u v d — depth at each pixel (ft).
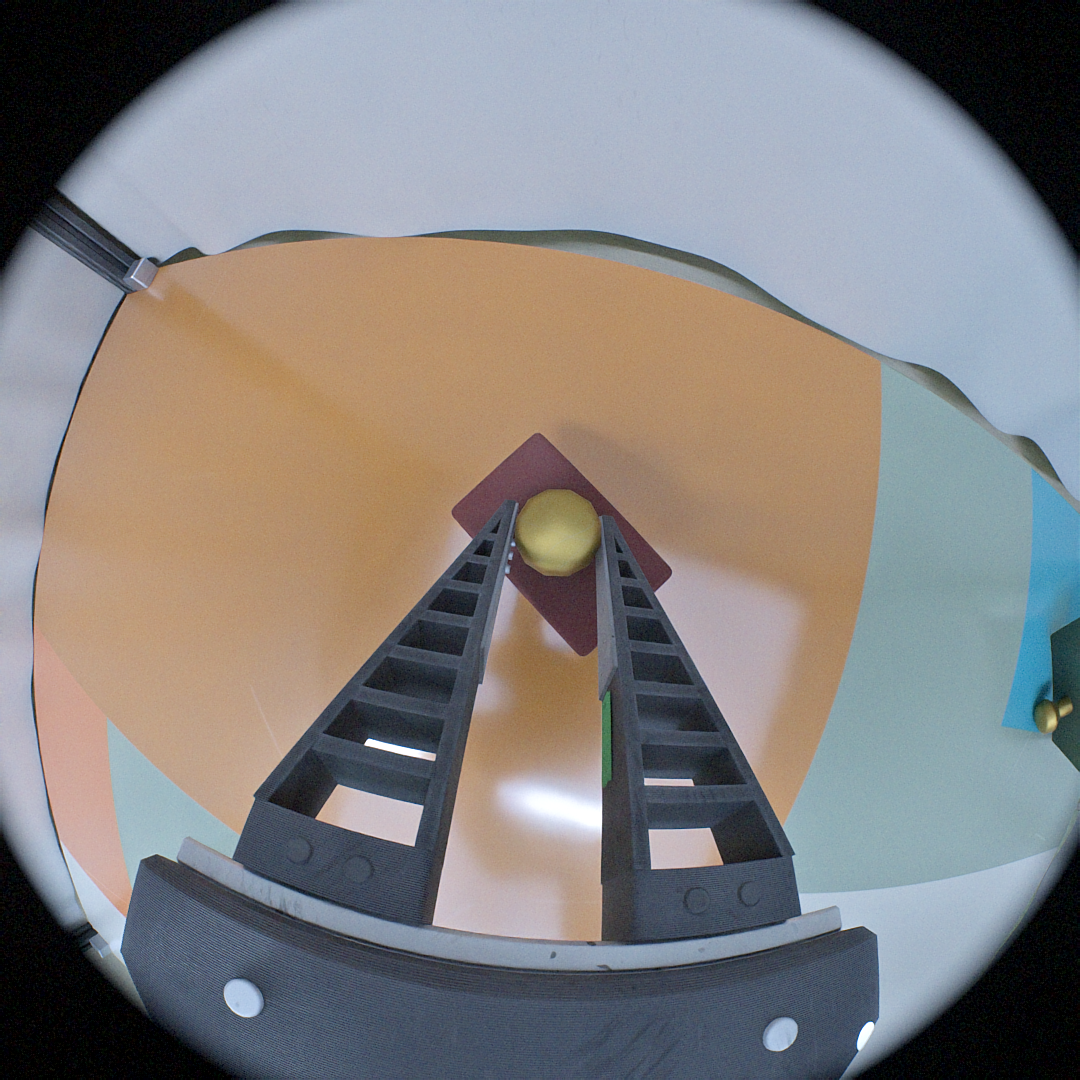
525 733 0.607
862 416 0.609
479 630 0.299
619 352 0.650
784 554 0.602
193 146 0.392
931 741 0.541
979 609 0.554
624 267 0.665
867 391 0.612
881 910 0.503
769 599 0.598
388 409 0.670
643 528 0.622
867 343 0.607
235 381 0.710
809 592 0.593
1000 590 0.550
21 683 0.679
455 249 0.695
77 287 0.614
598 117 0.406
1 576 0.598
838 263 0.473
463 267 0.689
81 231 0.463
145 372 0.754
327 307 0.706
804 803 0.559
